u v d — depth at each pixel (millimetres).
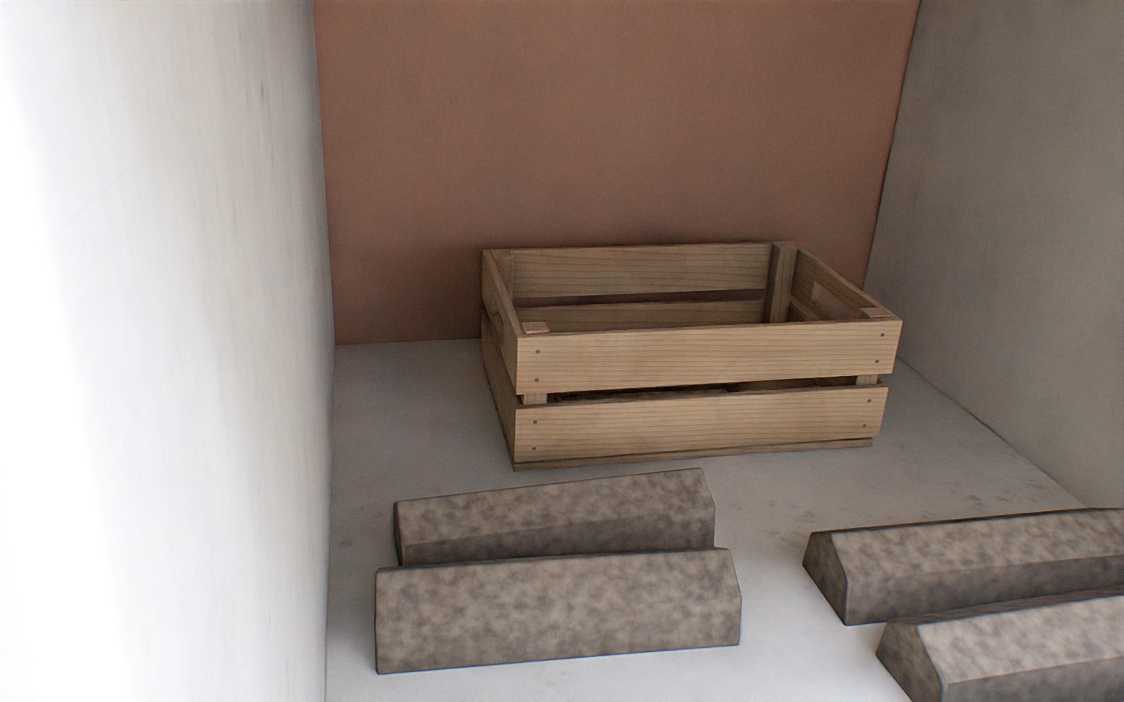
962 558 781
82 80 140
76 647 140
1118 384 904
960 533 796
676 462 984
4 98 112
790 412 982
